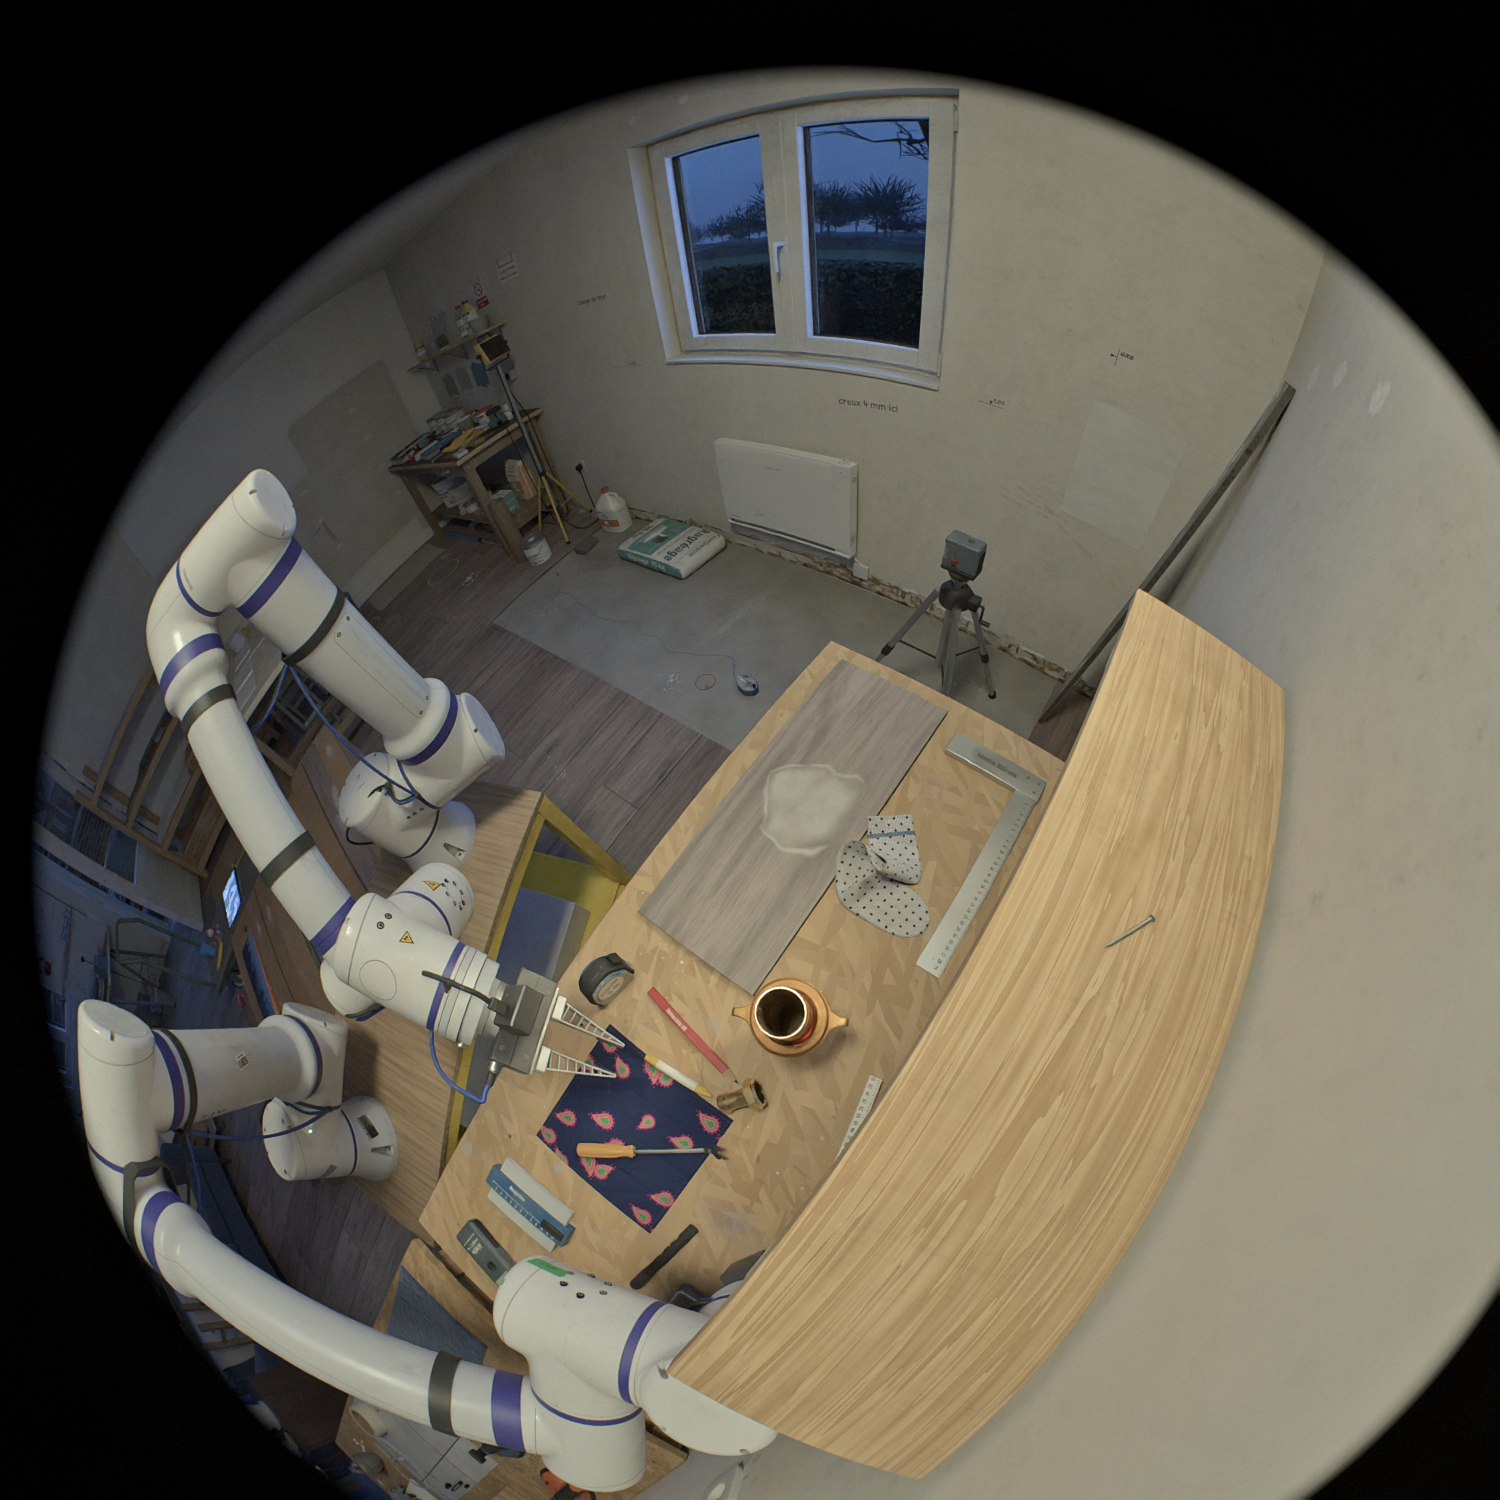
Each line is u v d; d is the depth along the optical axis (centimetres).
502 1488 26.6
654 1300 27.8
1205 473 82.8
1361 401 15.4
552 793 174.5
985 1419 16.1
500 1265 47.6
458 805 92.6
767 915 67.4
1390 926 14.4
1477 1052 6.1
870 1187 22.4
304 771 136.9
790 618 202.1
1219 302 36.1
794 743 76.4
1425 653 14.0
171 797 132.3
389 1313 43.1
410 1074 76.5
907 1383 17.6
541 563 228.3
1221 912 26.8
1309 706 29.8
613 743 180.9
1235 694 33.3
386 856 93.8
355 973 32.8
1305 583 34.2
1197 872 27.8
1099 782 30.1
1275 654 39.6
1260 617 46.6
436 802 76.9
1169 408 73.4
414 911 40.2
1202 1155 20.7
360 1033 78.9
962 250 58.7
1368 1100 11.3
